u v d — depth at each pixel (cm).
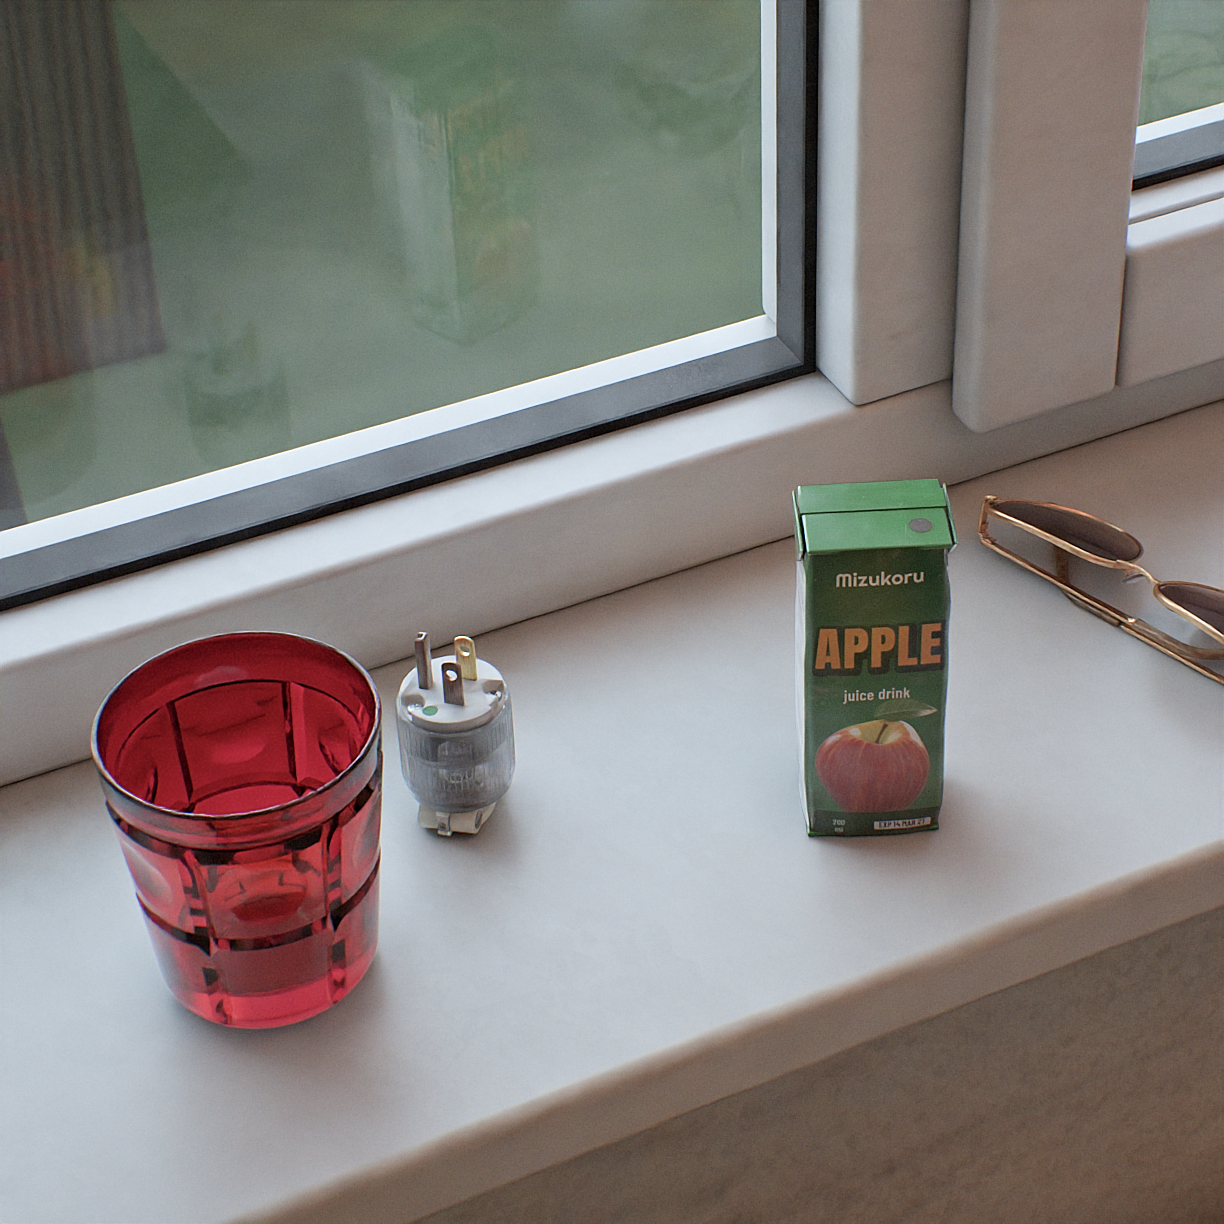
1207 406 114.2
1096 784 96.8
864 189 100.2
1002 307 103.1
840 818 94.4
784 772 97.5
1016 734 98.8
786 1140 98.8
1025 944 92.2
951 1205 105.2
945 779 97.1
